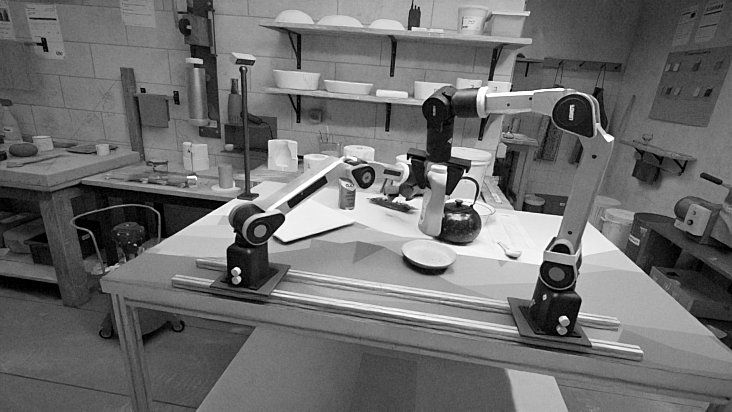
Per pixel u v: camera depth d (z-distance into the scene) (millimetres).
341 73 2040
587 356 682
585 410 1643
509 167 3953
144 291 788
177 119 2257
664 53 3278
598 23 3800
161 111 2173
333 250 1011
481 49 1909
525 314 742
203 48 2087
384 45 1965
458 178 840
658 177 3164
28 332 1831
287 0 1957
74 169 1883
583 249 1151
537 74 4028
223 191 1865
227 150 2093
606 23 3791
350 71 2031
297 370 1438
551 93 619
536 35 3909
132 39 2135
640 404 1699
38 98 2336
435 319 719
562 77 4001
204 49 2089
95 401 1496
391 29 1661
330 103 2101
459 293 853
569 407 1652
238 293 771
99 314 1999
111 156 2150
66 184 1850
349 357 1526
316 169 839
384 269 933
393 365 1348
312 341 1599
